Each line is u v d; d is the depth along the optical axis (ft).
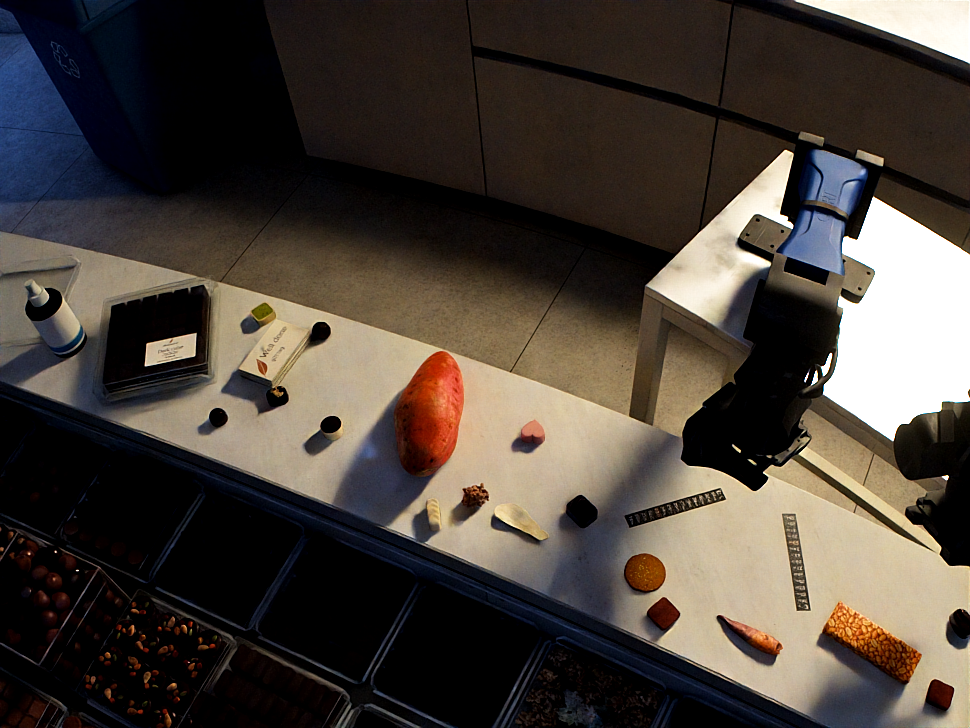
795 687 3.270
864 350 3.597
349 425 3.848
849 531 3.409
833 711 3.224
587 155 6.467
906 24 4.127
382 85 6.689
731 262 3.815
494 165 7.057
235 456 3.884
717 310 3.745
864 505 5.808
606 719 3.714
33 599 3.848
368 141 7.435
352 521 3.771
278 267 7.880
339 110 7.190
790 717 3.303
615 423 3.680
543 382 7.124
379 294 7.616
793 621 3.341
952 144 4.619
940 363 3.533
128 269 4.339
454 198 7.863
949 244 3.715
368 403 3.868
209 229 8.174
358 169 8.129
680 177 6.212
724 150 5.747
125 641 4.035
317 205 8.067
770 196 3.912
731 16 4.670
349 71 6.674
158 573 4.170
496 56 6.055
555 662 3.888
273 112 8.629
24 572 3.927
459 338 7.359
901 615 3.285
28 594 3.880
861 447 6.601
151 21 6.659
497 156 6.938
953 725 3.138
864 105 4.748
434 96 6.577
